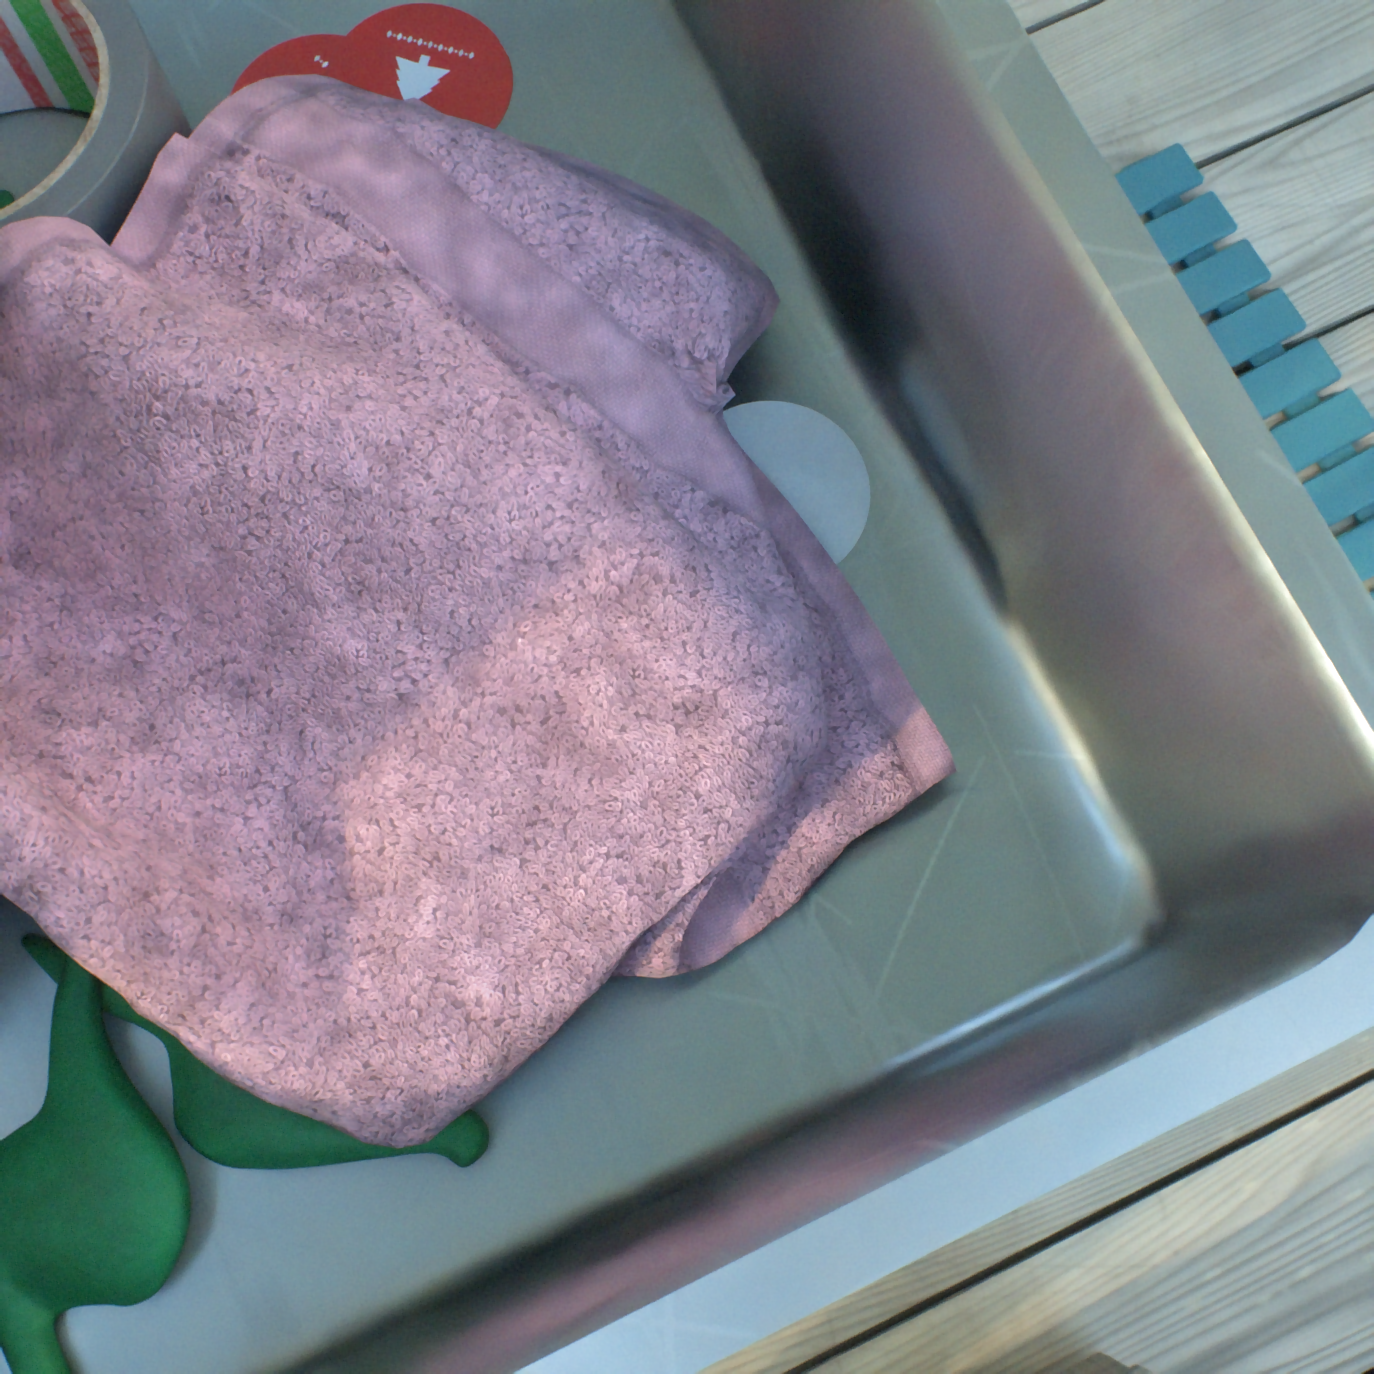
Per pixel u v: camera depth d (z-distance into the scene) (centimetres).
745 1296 27.1
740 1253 27.3
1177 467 31.1
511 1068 36.8
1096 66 115.4
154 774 36.7
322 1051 35.1
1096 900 40.4
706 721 36.8
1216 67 115.4
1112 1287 96.2
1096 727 40.1
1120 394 31.9
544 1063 39.5
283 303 37.2
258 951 35.5
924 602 42.2
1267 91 115.0
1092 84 115.1
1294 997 28.2
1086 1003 36.0
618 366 38.1
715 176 45.1
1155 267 31.5
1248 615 30.9
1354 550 105.5
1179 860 38.8
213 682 37.3
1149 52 115.7
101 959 33.6
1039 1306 96.0
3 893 33.3
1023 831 40.8
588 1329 27.0
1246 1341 95.5
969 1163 27.6
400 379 35.8
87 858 33.7
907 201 37.3
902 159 36.6
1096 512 35.1
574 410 37.6
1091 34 116.1
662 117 45.6
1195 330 31.2
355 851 36.6
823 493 42.9
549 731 37.0
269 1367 37.8
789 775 37.4
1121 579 35.3
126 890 34.1
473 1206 38.7
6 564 38.2
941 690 41.7
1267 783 33.1
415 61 45.9
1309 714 30.4
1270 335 109.0
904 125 35.8
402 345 36.4
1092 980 39.5
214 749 37.2
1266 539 30.2
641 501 36.6
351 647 36.5
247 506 35.2
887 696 40.5
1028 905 40.4
